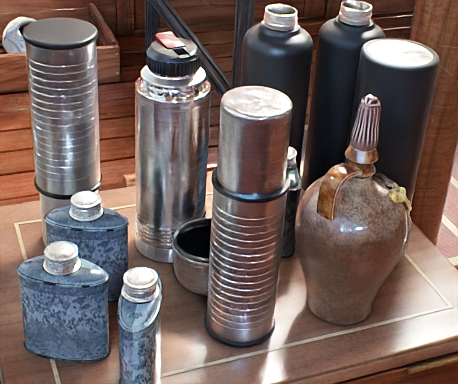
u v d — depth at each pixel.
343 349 0.873
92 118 0.898
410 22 3.097
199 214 0.963
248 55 0.981
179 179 0.917
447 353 0.909
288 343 0.874
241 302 0.833
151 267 0.965
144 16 2.781
